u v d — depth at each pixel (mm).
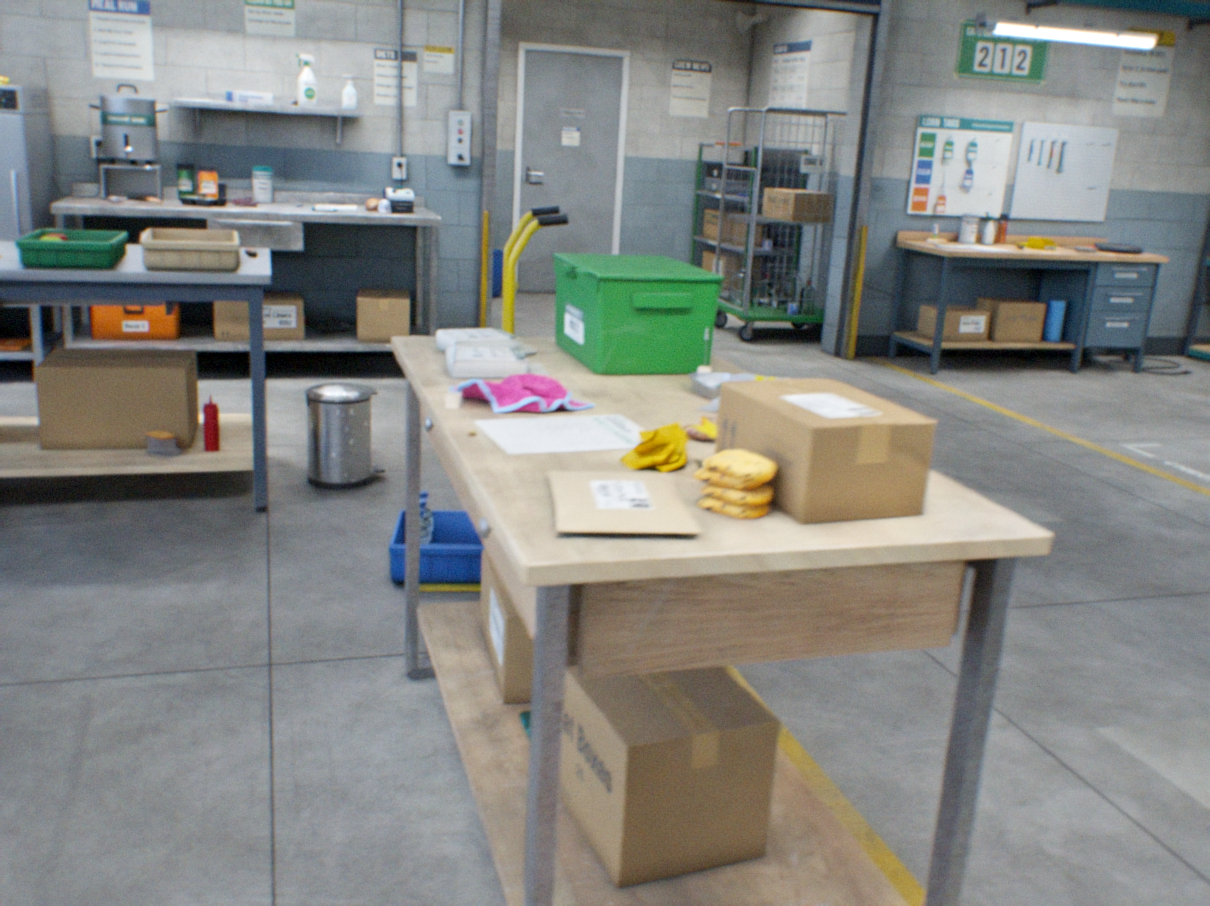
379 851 2207
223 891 2068
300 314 6112
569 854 1908
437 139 6582
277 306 6060
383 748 2570
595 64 9485
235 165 6310
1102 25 7615
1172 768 2682
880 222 7542
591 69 9486
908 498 1588
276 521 3966
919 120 7405
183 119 6171
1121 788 2584
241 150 6297
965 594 3671
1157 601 3707
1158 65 7821
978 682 1626
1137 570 3980
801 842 1978
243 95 6017
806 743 2698
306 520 3993
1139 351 7698
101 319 5815
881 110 7325
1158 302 8370
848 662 3136
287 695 2780
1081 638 3384
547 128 9515
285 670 2905
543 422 1994
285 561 3615
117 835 2209
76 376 3959
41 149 5703
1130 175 8000
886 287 7688
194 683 2812
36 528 3770
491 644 2562
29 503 4000
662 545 1430
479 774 2128
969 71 7427
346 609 3287
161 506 4048
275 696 2772
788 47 9158
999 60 7467
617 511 1486
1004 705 2943
